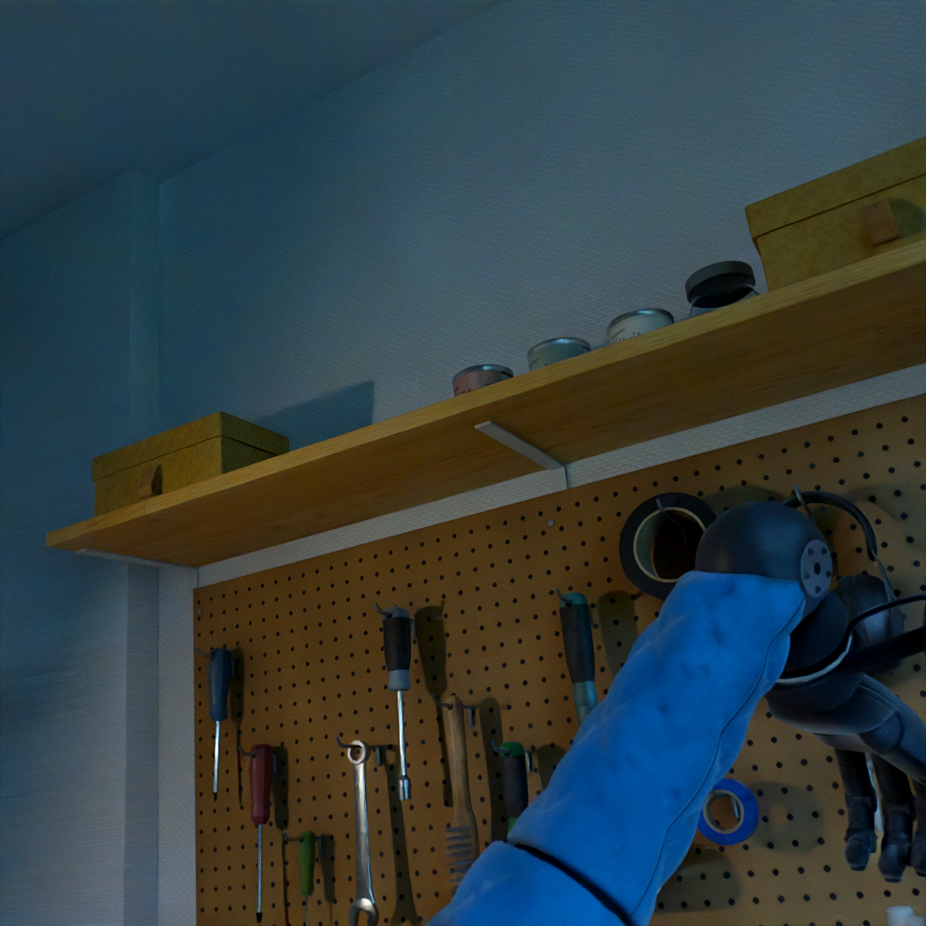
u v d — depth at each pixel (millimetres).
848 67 1039
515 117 1256
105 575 1347
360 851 1017
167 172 1581
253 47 1342
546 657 1019
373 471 1027
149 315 1500
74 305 1542
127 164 1549
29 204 1616
